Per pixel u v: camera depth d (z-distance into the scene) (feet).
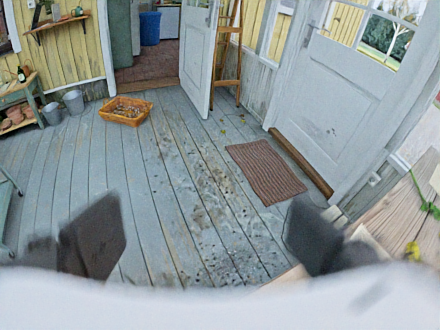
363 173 3.471
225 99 7.120
